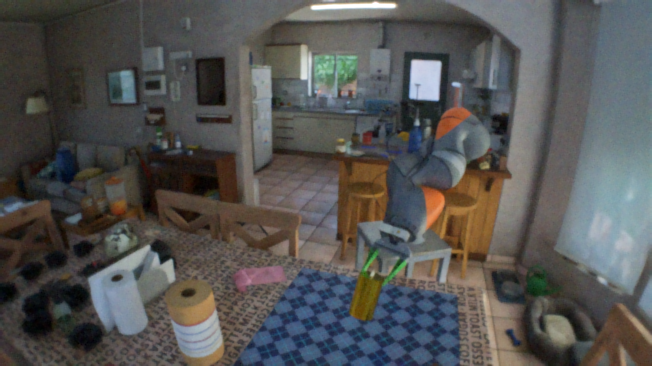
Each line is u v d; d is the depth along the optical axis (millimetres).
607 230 1772
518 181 2514
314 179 4991
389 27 5605
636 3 1423
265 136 5295
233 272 1342
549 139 2262
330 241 3185
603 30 1649
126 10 3177
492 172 2333
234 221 1691
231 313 1098
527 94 2293
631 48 1504
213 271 1339
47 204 1616
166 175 3233
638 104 1516
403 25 5520
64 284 1111
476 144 1168
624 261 1653
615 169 1701
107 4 3225
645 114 1484
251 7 2754
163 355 878
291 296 1207
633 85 1529
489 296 2327
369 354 937
